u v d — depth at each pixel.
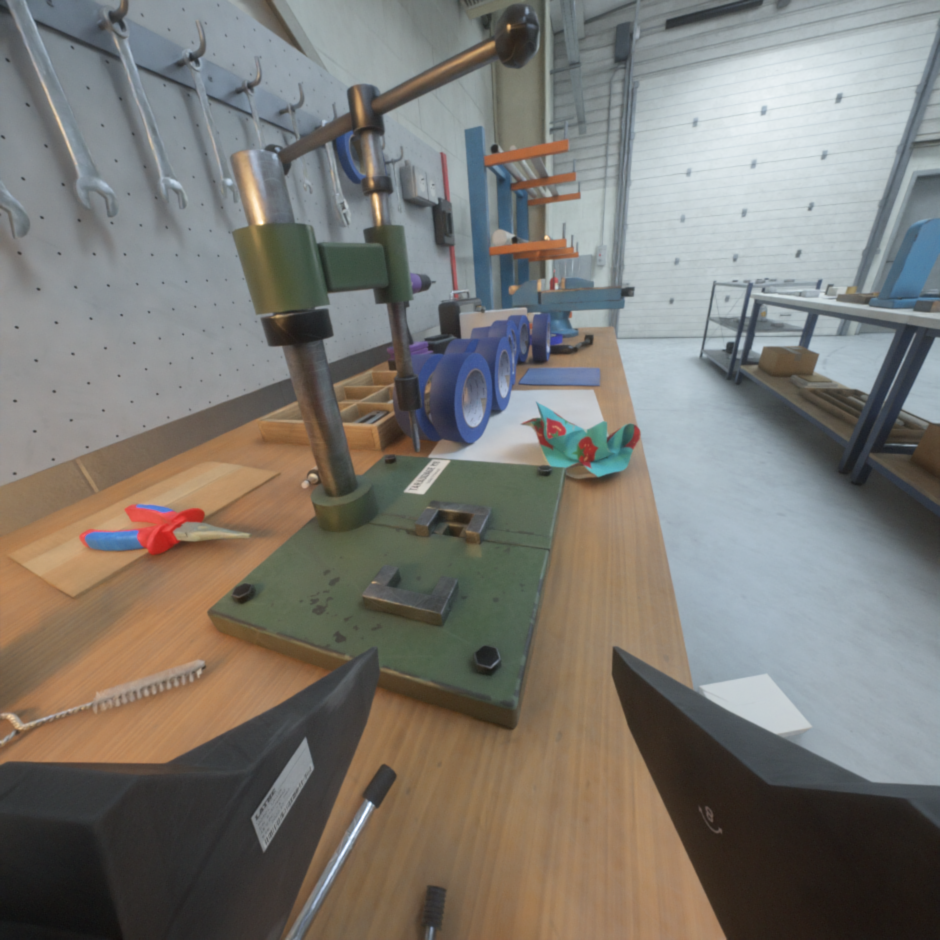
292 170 0.716
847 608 1.189
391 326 0.334
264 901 0.061
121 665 0.231
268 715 0.076
